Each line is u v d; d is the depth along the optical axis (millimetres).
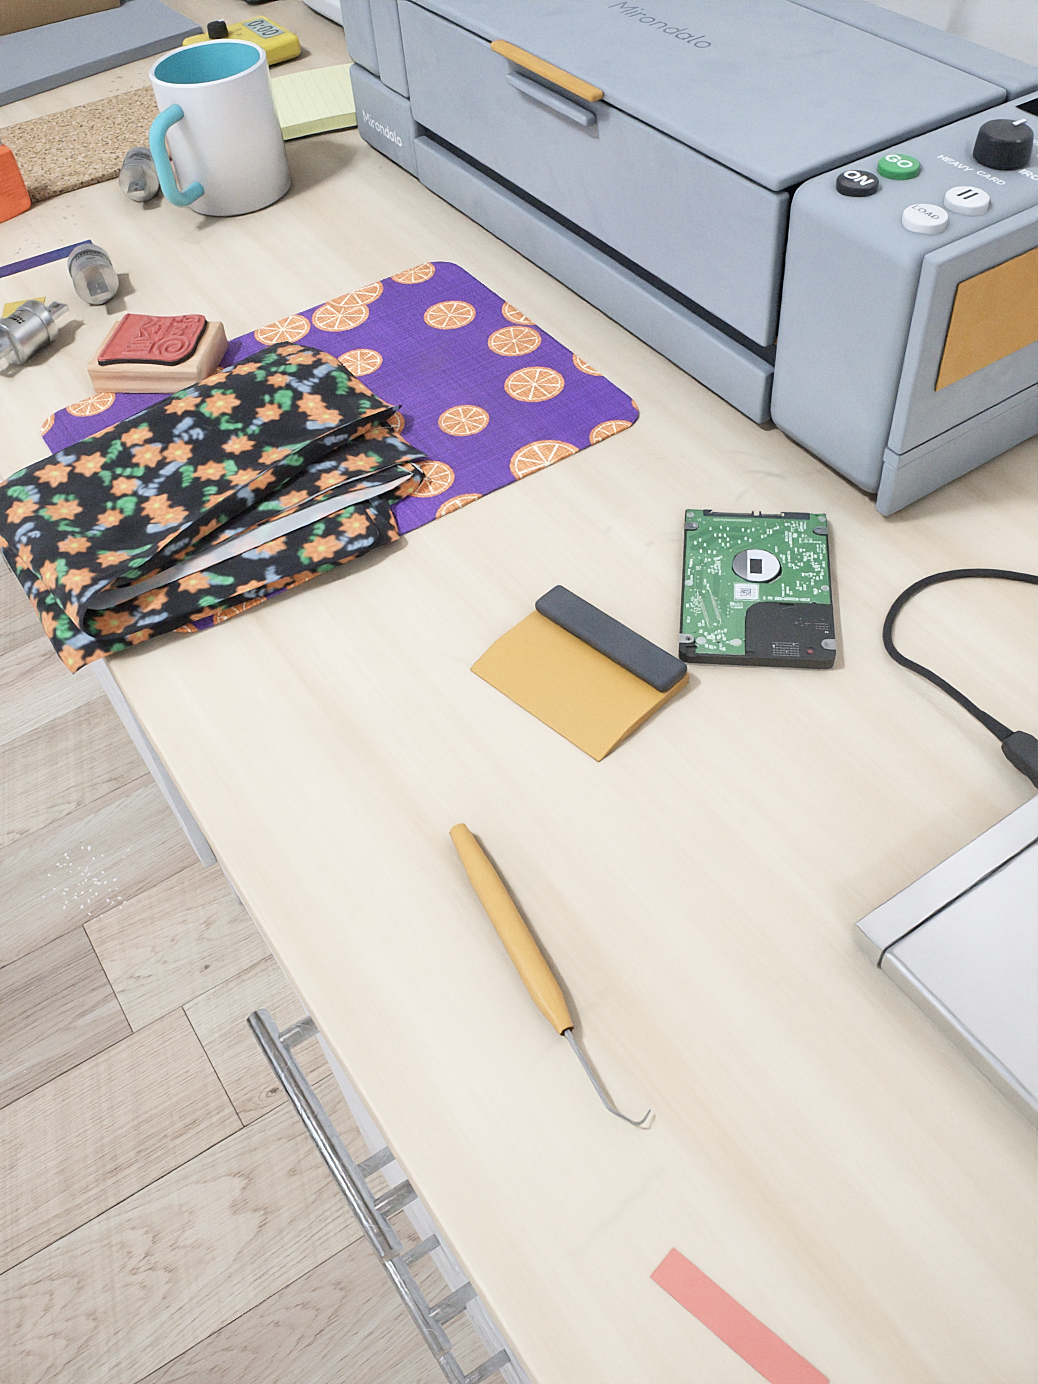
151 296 790
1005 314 534
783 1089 412
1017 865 446
